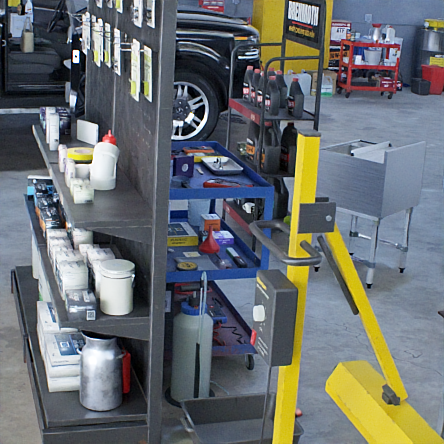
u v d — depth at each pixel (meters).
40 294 4.301
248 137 5.906
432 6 13.341
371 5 13.061
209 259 4.157
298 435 3.394
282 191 5.940
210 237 4.265
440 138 9.691
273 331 2.318
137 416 3.387
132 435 3.365
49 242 3.758
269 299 2.320
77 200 3.292
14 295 4.737
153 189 3.125
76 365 3.514
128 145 3.653
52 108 4.254
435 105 11.844
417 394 3.999
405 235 5.437
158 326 3.256
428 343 4.538
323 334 4.584
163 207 3.122
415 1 13.238
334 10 12.924
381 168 4.992
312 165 2.264
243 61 8.744
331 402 3.893
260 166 5.570
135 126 3.501
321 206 2.299
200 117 8.351
